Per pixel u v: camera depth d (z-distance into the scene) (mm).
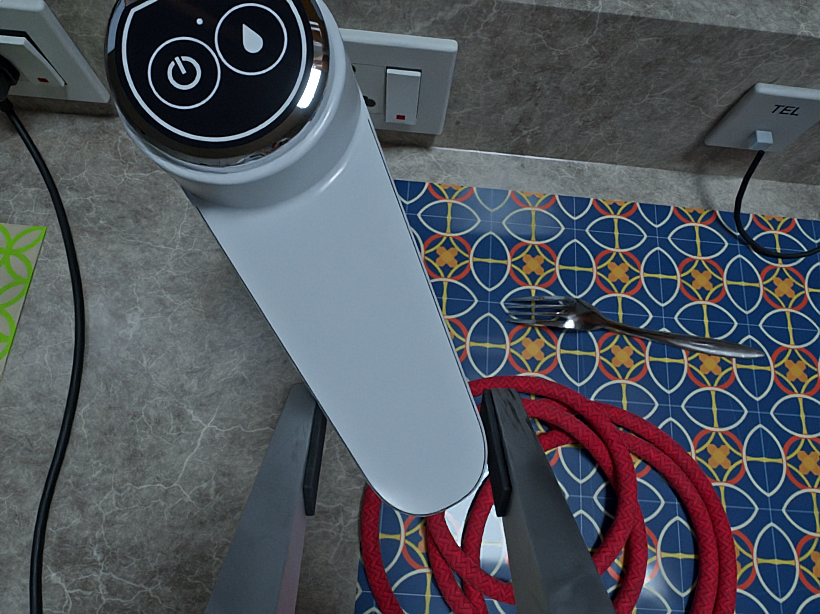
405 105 363
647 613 337
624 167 435
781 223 428
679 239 418
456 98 374
